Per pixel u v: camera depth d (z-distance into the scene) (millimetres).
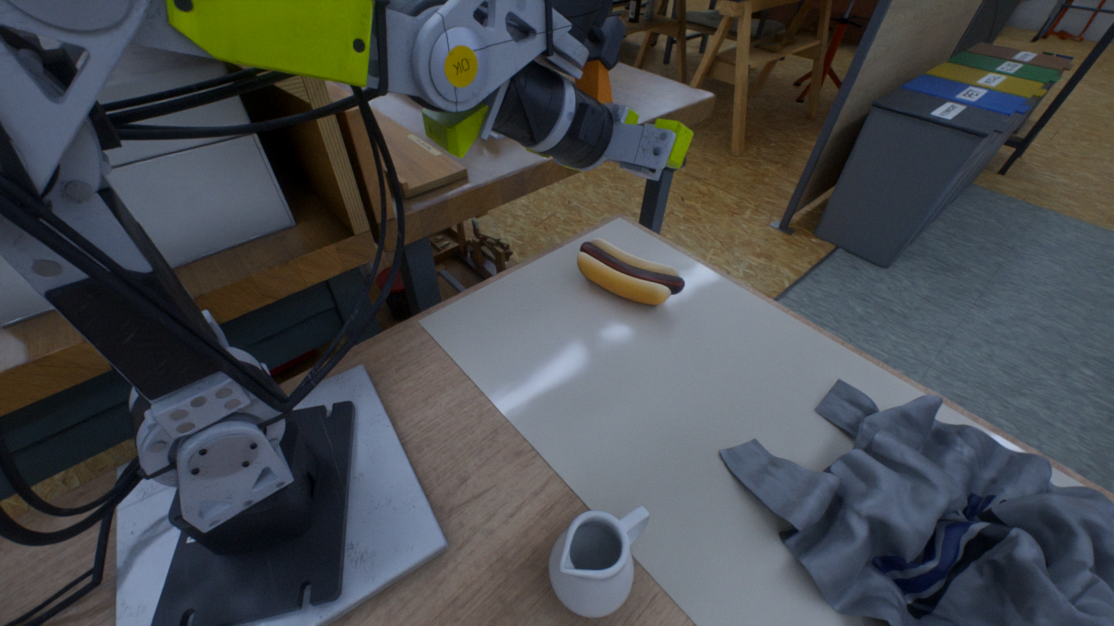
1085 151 2700
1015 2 2910
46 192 180
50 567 369
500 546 386
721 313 593
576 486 424
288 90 385
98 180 186
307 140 470
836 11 4205
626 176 2382
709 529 398
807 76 3331
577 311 591
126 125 248
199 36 178
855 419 469
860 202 1810
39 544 209
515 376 514
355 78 221
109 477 423
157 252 255
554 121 323
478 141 698
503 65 260
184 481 280
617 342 553
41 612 347
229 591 340
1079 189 2367
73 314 203
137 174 396
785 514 376
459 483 425
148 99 236
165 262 263
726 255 1908
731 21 2290
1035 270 1871
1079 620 278
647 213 1030
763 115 3012
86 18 152
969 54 2069
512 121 308
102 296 206
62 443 450
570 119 329
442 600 357
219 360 242
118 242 202
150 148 392
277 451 350
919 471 368
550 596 360
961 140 1491
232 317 459
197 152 415
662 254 681
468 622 347
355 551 370
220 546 349
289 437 369
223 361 245
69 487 1160
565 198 2214
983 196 2298
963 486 401
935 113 1546
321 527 374
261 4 184
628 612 353
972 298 1740
